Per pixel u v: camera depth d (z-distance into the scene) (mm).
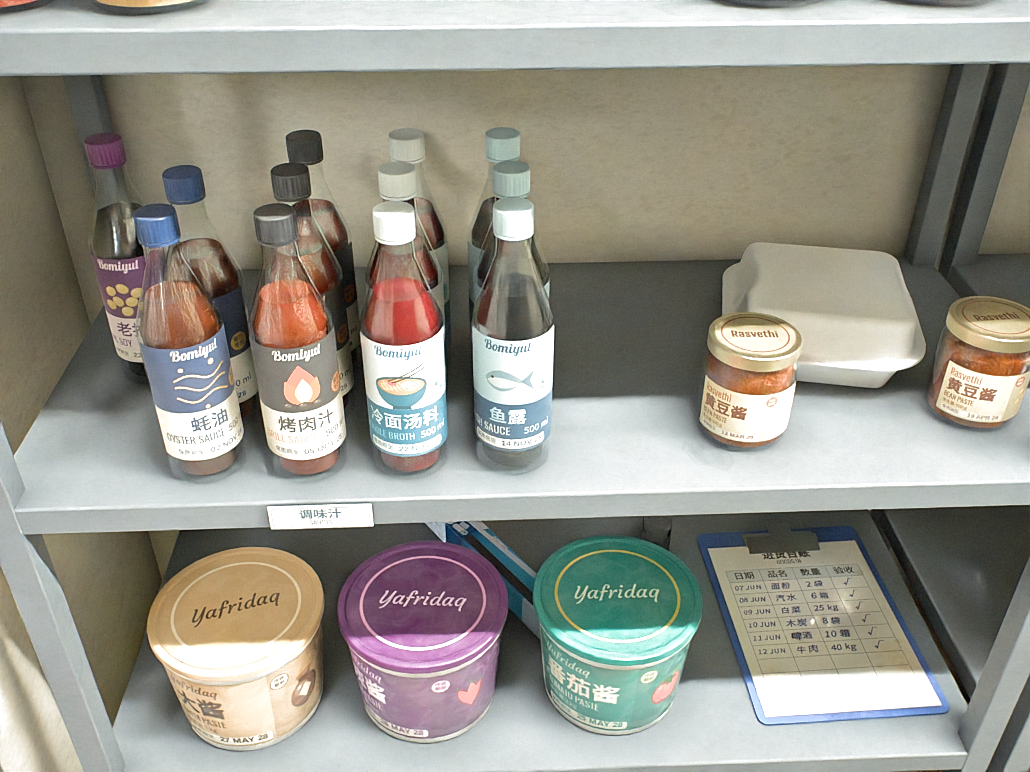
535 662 1216
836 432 942
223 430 855
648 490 872
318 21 645
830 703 1162
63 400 983
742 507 886
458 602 1099
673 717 1151
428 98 1117
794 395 992
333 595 1307
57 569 1145
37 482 880
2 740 1006
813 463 903
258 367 818
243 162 1149
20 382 1064
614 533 1406
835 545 1380
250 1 687
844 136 1165
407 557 1157
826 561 1354
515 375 823
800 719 1145
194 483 879
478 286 881
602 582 1124
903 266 1220
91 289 1234
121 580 1349
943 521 1428
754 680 1189
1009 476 888
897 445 925
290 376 809
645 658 1034
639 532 1408
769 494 878
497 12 664
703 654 1227
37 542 893
